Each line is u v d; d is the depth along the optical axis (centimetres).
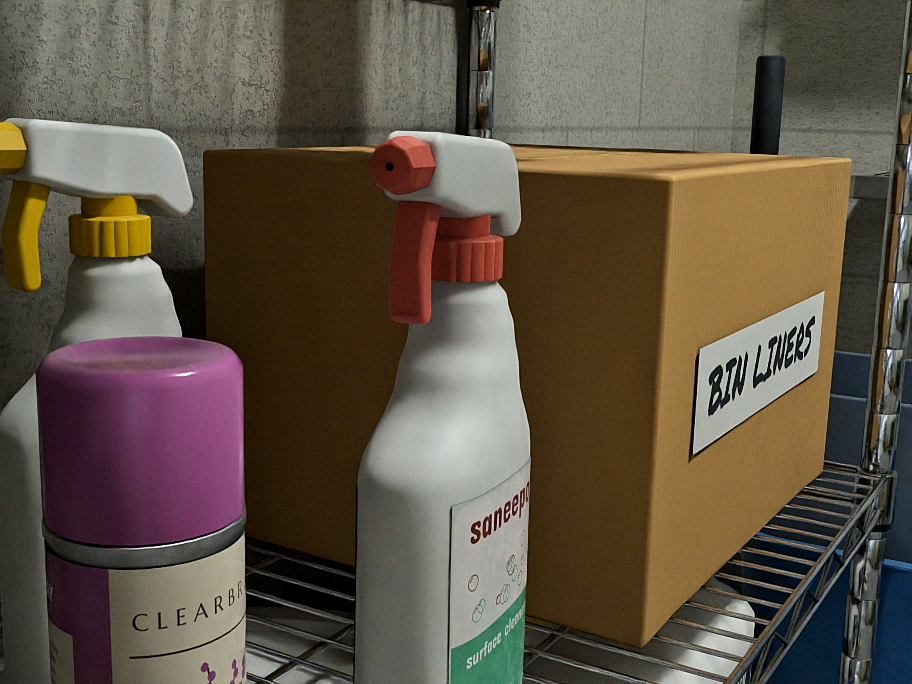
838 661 118.7
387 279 62.6
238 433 32.0
